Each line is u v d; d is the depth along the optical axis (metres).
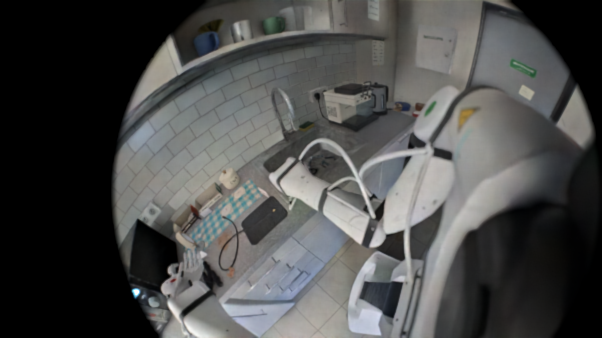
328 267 1.205
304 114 0.910
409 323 0.122
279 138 0.860
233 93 0.488
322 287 1.093
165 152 0.324
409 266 0.203
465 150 0.085
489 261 0.061
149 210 0.296
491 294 0.057
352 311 0.717
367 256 1.258
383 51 1.072
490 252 0.063
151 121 0.210
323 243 0.860
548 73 0.383
